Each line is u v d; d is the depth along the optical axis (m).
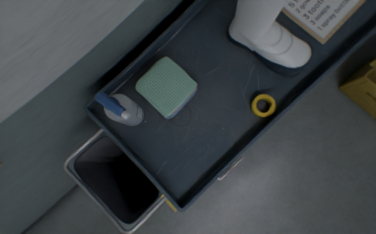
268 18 0.622
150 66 0.830
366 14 0.831
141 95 0.822
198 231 1.718
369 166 1.740
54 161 1.129
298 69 0.751
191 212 1.730
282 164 1.749
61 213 1.746
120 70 0.906
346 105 1.779
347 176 1.736
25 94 0.664
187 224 1.723
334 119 1.772
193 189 0.791
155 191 1.330
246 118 0.809
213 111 0.813
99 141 0.883
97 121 0.776
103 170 1.045
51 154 1.050
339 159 1.747
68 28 0.593
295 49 0.736
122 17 0.697
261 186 1.738
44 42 0.577
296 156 1.753
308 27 0.827
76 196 1.754
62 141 1.024
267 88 0.817
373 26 0.821
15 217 1.365
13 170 0.939
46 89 0.702
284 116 1.780
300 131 1.768
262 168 1.749
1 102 0.632
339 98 1.785
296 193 1.730
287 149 1.758
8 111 0.673
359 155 1.748
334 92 1.789
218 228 1.718
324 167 1.744
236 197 1.734
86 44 0.674
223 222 1.720
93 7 0.599
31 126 0.793
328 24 0.825
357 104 1.779
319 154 1.752
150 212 0.829
